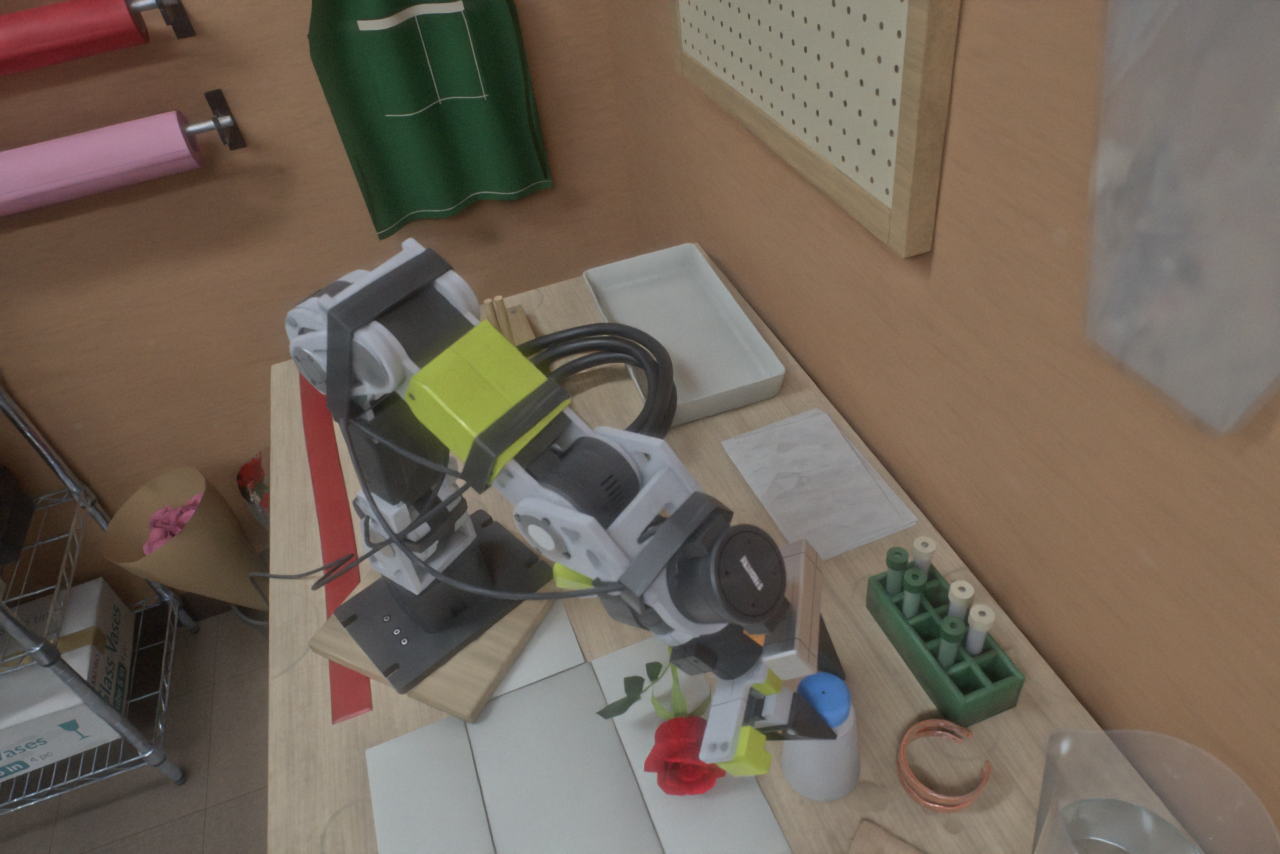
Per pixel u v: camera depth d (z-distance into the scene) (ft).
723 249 4.119
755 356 3.462
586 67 5.015
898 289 2.614
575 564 1.675
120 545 5.294
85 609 5.741
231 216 4.913
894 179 2.264
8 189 4.151
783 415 3.213
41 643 4.611
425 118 4.720
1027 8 1.748
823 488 2.877
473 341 1.719
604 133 5.300
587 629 2.609
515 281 5.750
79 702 5.196
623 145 5.385
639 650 2.517
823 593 2.589
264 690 6.163
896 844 2.001
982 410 2.372
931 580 2.433
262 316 5.346
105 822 5.561
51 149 4.167
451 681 2.463
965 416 2.468
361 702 2.524
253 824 5.412
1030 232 1.952
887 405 2.934
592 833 2.138
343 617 2.657
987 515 2.520
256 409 5.740
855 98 2.352
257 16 4.344
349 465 3.339
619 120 5.278
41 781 5.853
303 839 2.237
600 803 2.192
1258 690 1.714
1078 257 1.828
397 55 4.451
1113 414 1.873
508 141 4.948
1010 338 2.147
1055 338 1.982
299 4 4.369
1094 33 1.605
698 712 2.239
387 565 2.425
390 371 1.632
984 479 2.474
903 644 2.340
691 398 3.340
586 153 5.345
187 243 4.930
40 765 5.384
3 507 5.114
